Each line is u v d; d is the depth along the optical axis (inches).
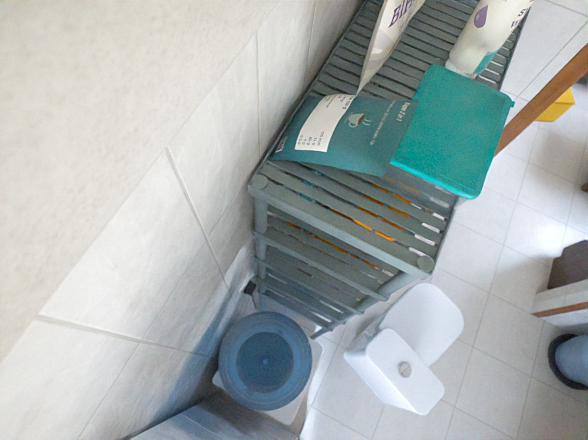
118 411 26.10
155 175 15.77
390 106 26.64
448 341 77.49
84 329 16.28
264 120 26.02
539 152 118.90
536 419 89.65
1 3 7.29
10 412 14.02
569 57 42.06
